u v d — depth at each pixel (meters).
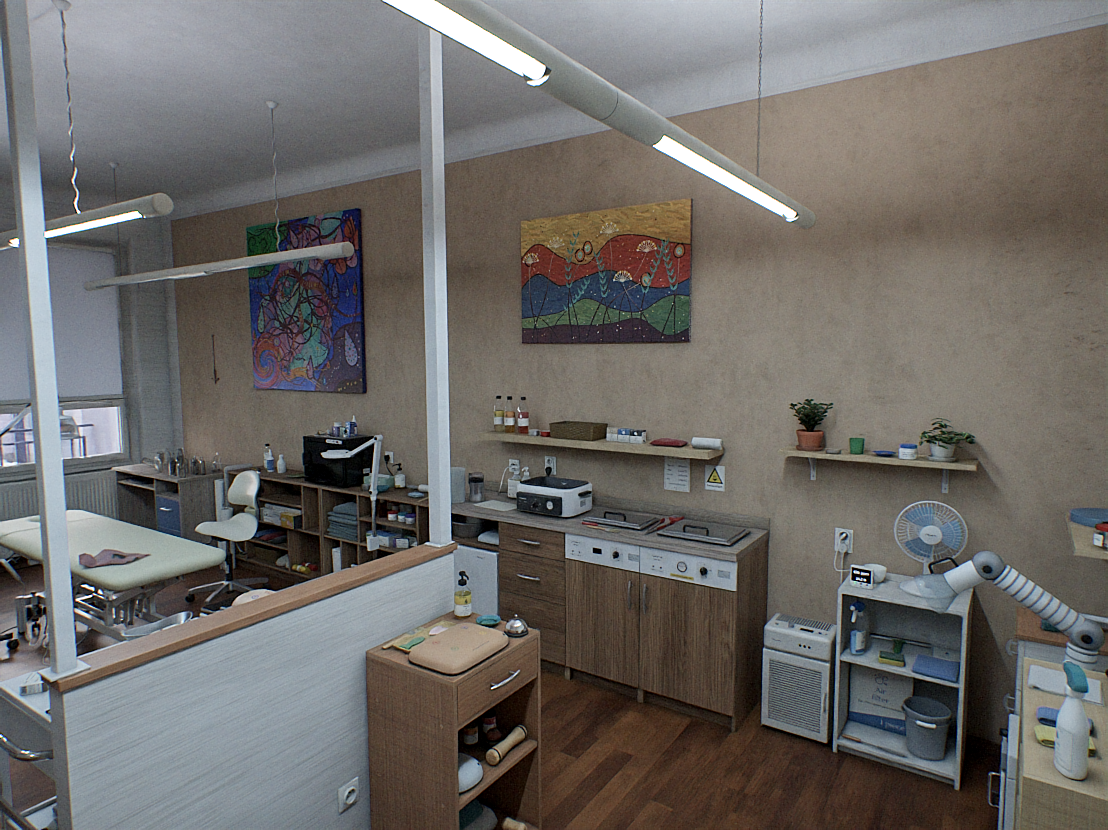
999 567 2.226
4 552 5.678
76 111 3.980
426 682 2.121
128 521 6.241
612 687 3.624
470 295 4.520
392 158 4.789
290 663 2.059
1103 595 2.791
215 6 2.771
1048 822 1.484
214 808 1.884
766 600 3.544
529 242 4.182
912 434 3.128
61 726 1.587
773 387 3.461
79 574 3.667
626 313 3.852
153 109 3.947
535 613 3.813
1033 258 2.828
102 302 6.225
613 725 3.292
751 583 3.325
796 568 3.471
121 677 1.669
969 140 2.918
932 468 3.094
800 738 3.178
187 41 3.083
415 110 3.973
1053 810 1.477
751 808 2.698
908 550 2.938
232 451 6.235
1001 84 2.841
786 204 2.450
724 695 3.222
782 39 3.089
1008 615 2.979
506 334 4.379
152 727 1.735
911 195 3.053
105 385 6.278
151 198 2.420
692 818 2.642
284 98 3.778
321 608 2.141
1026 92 2.798
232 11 2.812
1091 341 2.746
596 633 3.596
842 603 3.016
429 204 2.481
